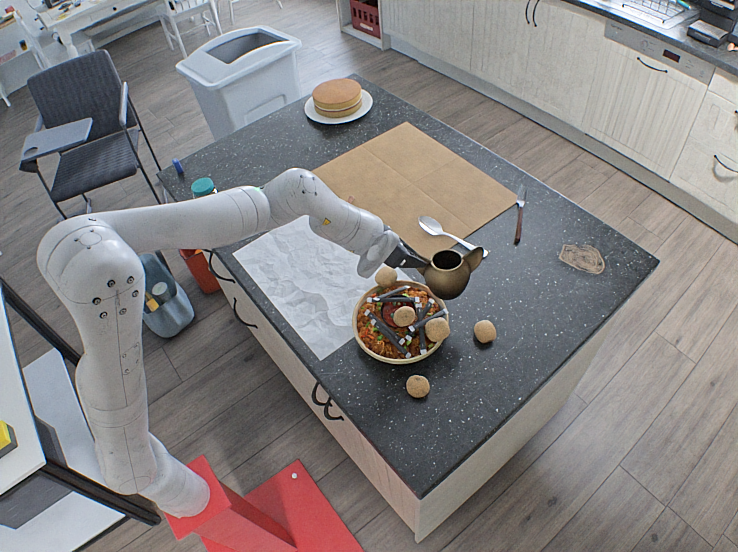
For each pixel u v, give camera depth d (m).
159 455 0.811
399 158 1.456
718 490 1.549
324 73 3.620
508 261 1.180
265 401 1.977
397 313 0.981
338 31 4.095
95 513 1.489
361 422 0.957
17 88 4.248
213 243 0.596
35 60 4.223
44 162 3.287
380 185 1.385
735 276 2.144
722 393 1.787
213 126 2.585
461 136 1.507
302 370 1.330
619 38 2.150
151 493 0.786
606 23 2.158
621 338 2.008
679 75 2.000
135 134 2.600
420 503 1.027
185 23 4.641
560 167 2.729
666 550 1.452
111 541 1.635
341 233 0.757
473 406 0.957
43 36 4.136
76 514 1.487
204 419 1.943
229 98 2.325
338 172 1.438
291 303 1.155
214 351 2.148
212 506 0.949
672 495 1.571
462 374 1.004
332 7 4.476
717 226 2.324
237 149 1.566
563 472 1.686
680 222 2.395
